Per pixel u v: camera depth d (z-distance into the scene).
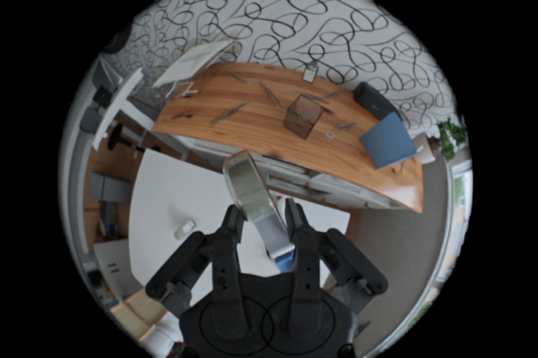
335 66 0.319
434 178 0.289
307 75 0.337
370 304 0.424
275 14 0.157
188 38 0.247
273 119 0.343
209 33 0.232
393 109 0.257
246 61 0.423
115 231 1.086
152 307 0.374
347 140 0.334
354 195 0.535
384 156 0.263
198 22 0.167
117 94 0.254
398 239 0.549
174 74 0.228
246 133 0.336
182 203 0.424
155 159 0.458
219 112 0.351
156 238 0.394
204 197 0.428
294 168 0.550
